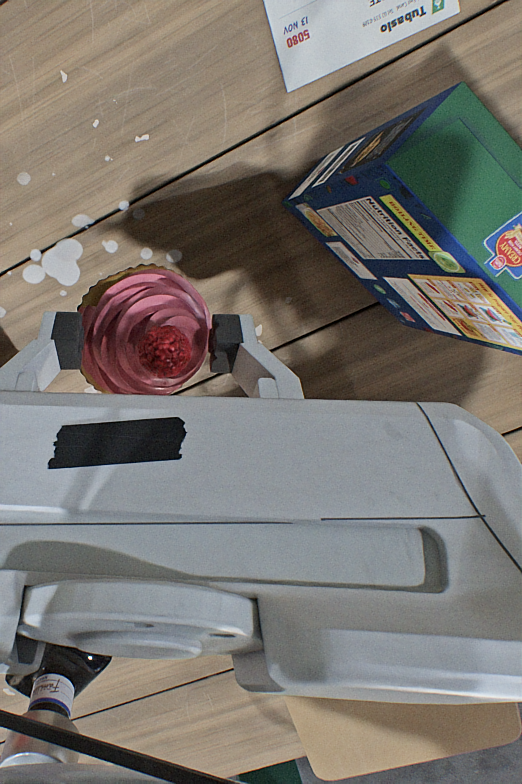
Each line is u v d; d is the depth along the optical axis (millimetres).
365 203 207
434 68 267
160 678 425
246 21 264
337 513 106
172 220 300
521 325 193
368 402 127
